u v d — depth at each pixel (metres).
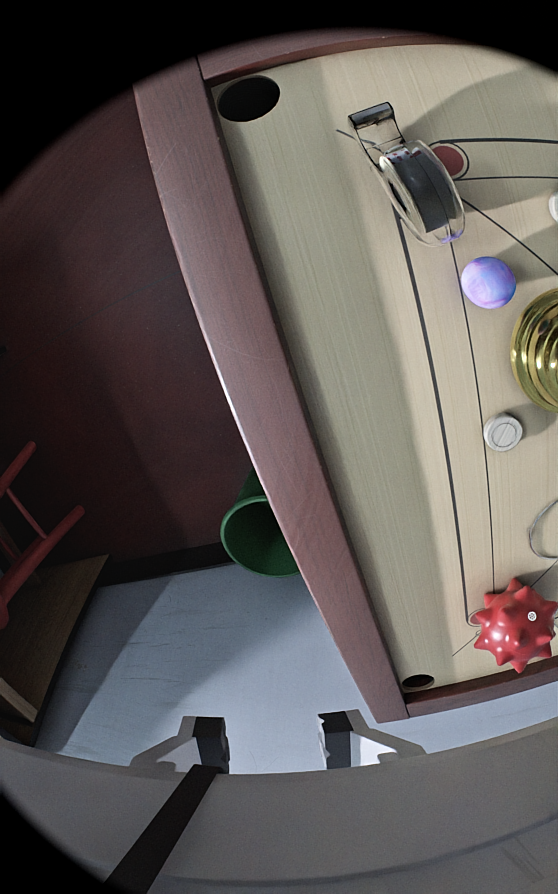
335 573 0.373
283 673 0.755
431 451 0.331
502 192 0.219
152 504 1.073
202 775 0.076
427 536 0.378
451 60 0.155
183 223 0.210
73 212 0.622
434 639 0.463
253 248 0.229
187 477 1.032
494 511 0.365
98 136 0.517
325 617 0.406
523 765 0.078
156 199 0.648
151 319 0.803
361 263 0.250
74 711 0.727
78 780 0.061
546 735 0.090
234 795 0.071
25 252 0.646
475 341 0.282
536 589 0.427
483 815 0.063
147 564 1.139
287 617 0.876
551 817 0.058
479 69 0.158
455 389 0.302
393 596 0.419
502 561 0.400
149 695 0.754
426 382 0.299
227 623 0.897
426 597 0.422
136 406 0.916
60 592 1.043
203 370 0.881
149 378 0.880
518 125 0.185
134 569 1.134
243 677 0.763
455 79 0.166
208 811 0.063
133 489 1.044
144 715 0.710
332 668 0.742
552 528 0.380
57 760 0.066
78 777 0.062
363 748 0.113
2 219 0.570
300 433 0.298
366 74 0.166
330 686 0.710
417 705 0.519
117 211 0.647
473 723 0.581
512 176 0.211
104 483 1.029
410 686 0.538
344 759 0.118
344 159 0.208
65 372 0.845
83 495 1.048
